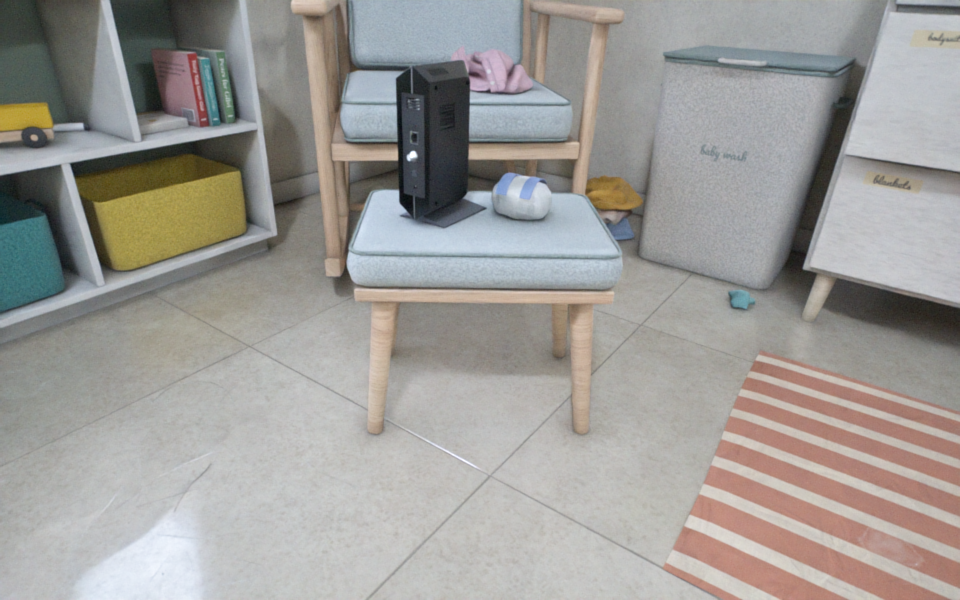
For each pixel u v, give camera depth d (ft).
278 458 3.078
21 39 4.264
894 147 3.578
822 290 4.407
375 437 3.244
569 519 2.786
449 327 4.311
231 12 4.553
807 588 2.486
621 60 6.146
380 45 5.052
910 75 3.411
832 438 3.340
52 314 4.132
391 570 2.513
